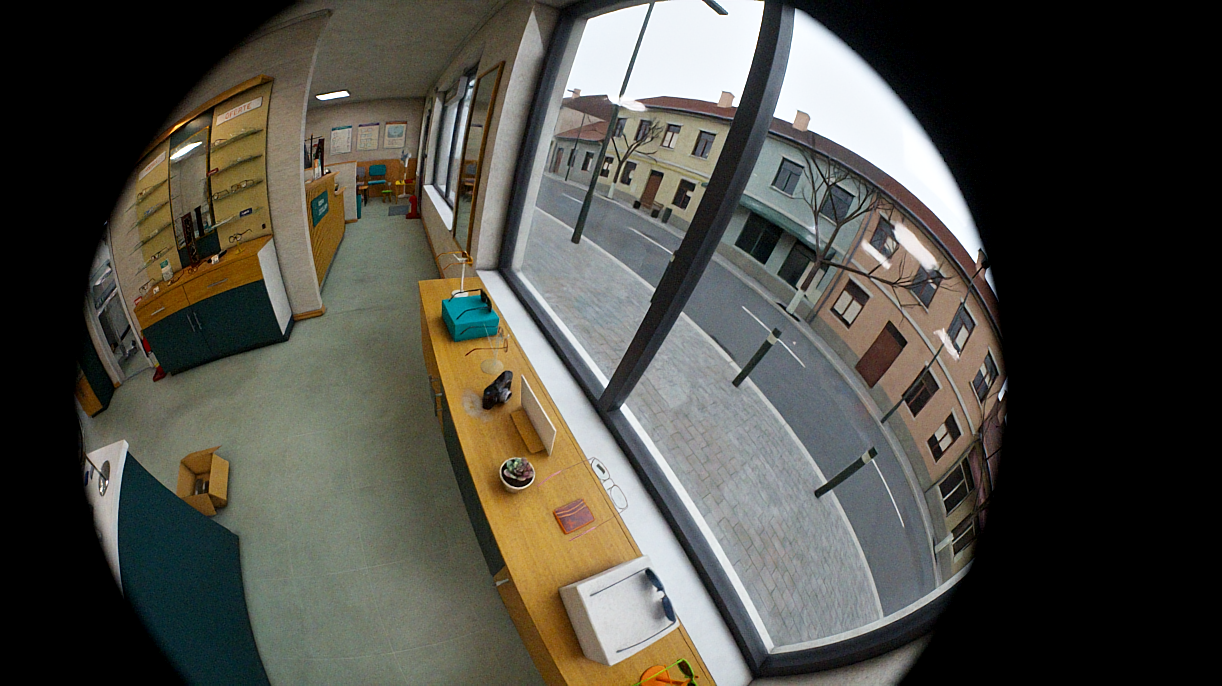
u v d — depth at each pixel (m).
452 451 1.104
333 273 2.381
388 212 4.128
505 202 1.310
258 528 0.815
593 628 0.417
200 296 0.887
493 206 1.303
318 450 1.209
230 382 1.240
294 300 1.681
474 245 1.515
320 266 2.007
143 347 0.648
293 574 0.763
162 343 0.766
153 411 0.732
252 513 0.844
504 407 0.923
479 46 0.938
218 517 0.720
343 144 3.616
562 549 0.649
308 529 0.933
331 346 1.711
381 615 0.803
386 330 1.946
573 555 0.643
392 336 1.916
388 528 1.077
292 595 0.695
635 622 0.431
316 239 1.807
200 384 1.110
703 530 0.769
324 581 0.808
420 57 1.394
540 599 0.551
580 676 0.422
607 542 0.682
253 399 1.241
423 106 3.765
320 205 1.759
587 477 0.812
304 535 0.906
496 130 0.978
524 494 0.735
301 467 1.114
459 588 0.983
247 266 1.038
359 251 2.817
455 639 0.822
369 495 1.151
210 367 1.232
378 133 3.835
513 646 0.850
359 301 2.127
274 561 0.756
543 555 0.630
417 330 2.018
